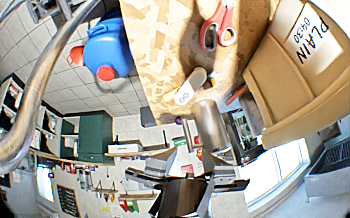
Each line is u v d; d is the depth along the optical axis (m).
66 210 0.770
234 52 0.265
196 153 1.888
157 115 0.479
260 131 0.394
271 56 0.215
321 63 0.099
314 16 0.088
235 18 0.188
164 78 0.295
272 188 1.591
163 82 0.307
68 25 0.110
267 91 0.242
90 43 0.468
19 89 0.657
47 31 0.554
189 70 0.289
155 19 0.169
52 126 1.340
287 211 0.744
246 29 0.212
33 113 0.051
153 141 1.969
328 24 0.068
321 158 0.955
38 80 0.063
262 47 0.238
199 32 0.205
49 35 0.592
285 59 0.178
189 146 0.357
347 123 0.899
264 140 0.228
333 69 0.077
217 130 0.371
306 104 0.136
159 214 0.073
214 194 1.466
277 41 0.187
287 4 0.134
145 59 0.233
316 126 0.100
